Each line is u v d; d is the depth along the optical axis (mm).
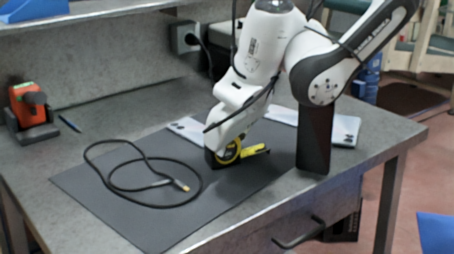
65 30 1295
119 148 1139
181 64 1565
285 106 1358
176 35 1469
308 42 850
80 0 1212
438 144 3026
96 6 1236
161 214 904
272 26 833
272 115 1275
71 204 942
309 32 872
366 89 2476
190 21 1510
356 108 1340
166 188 983
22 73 1259
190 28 1486
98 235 856
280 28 837
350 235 2171
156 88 1493
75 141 1180
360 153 1111
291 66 852
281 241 977
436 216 1215
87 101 1398
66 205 939
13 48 1226
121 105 1377
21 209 947
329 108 965
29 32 1238
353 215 2128
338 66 807
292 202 962
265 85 906
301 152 1030
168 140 1173
